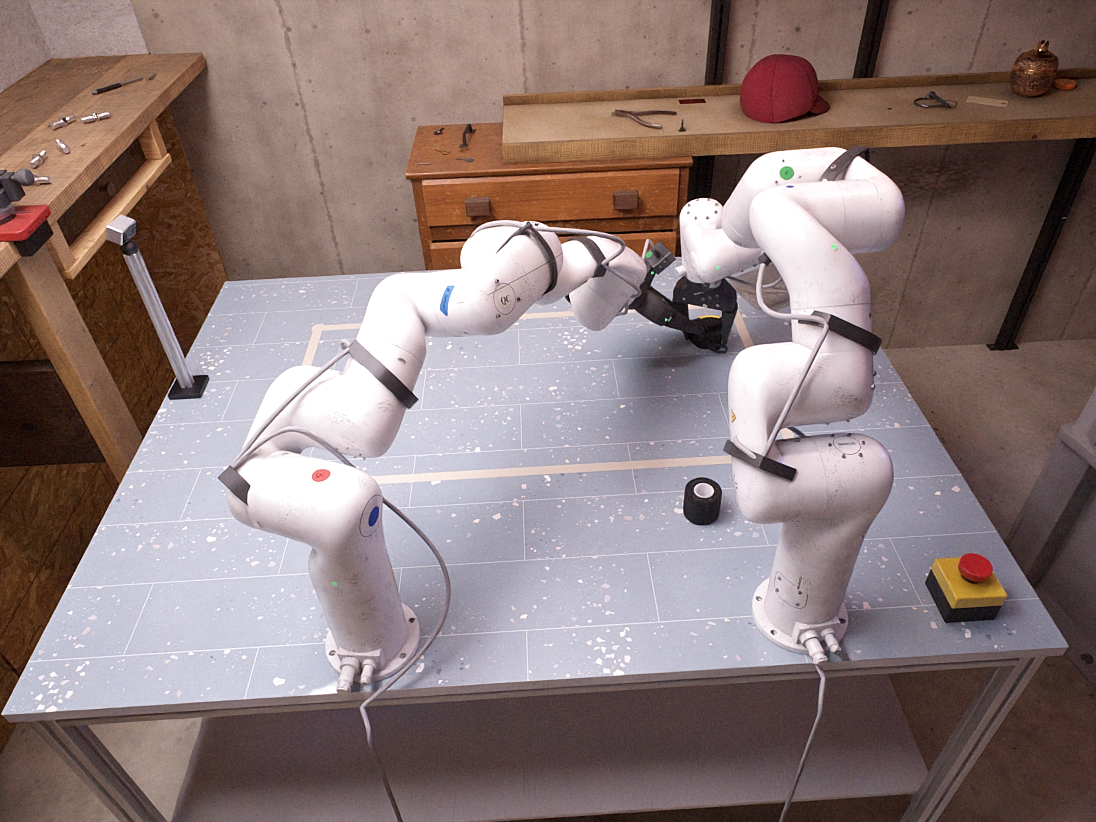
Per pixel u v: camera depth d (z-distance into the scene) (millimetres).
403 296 964
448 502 1254
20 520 1833
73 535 2031
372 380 893
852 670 1055
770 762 1436
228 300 1742
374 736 1498
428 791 1416
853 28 2075
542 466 1309
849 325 835
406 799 1406
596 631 1063
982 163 2332
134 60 2000
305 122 2182
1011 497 2216
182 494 1287
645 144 1913
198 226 2358
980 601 1026
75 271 1442
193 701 1004
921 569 1124
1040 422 2449
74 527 2037
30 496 1872
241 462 871
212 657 1052
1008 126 1916
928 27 2080
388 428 899
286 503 850
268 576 1153
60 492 1986
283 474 863
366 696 1015
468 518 1227
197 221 2348
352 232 2402
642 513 1223
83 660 1055
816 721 985
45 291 1362
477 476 1296
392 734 1500
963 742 1219
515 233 988
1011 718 1724
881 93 2087
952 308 2664
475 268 949
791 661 1019
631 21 2044
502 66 2104
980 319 2698
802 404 842
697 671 1016
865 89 2114
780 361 842
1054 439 2389
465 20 2028
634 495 1252
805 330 858
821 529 915
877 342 853
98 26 1995
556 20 2036
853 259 841
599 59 2102
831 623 1009
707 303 1426
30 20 1959
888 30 2081
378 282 1780
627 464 1306
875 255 2520
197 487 1298
